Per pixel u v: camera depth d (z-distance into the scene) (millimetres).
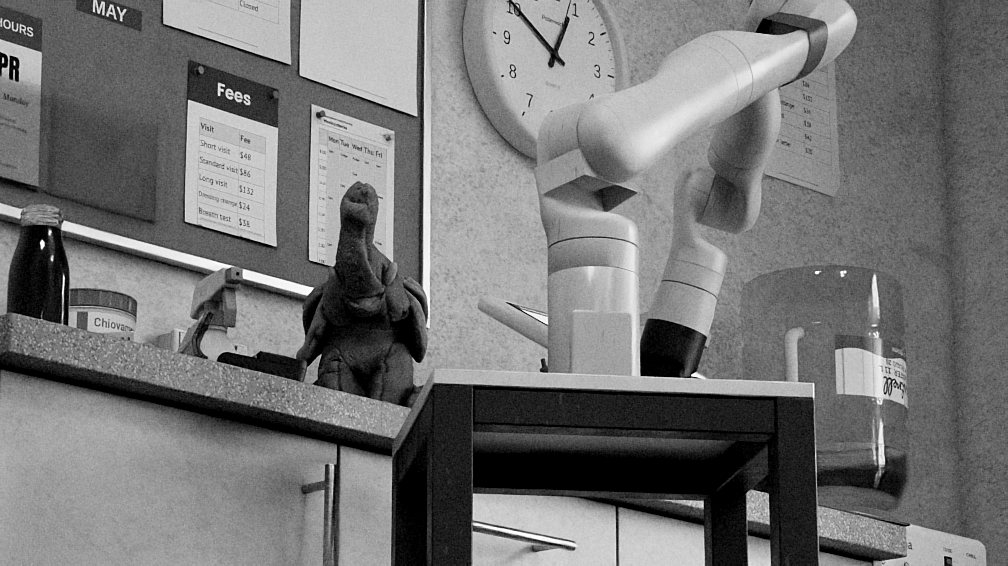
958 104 4893
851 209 4661
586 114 2990
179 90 3634
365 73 3881
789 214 4537
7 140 3411
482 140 4049
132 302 3321
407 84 3936
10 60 3441
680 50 3146
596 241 2959
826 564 3663
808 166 4596
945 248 4835
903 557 3725
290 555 3006
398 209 3879
